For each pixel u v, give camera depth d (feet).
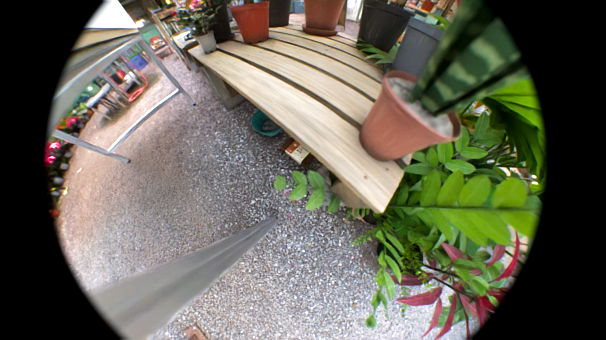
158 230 1.680
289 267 1.616
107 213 1.630
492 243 0.347
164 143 2.545
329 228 1.876
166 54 6.567
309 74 0.906
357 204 0.644
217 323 1.103
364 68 1.019
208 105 3.066
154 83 4.166
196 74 4.018
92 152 2.441
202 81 3.674
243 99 2.987
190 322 1.033
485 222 0.202
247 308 1.283
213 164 2.315
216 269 0.303
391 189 0.529
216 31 1.281
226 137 2.579
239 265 1.585
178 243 1.630
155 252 1.494
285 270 1.590
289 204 2.039
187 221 1.826
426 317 0.992
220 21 1.181
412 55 0.599
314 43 1.283
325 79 0.879
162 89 3.758
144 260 1.379
